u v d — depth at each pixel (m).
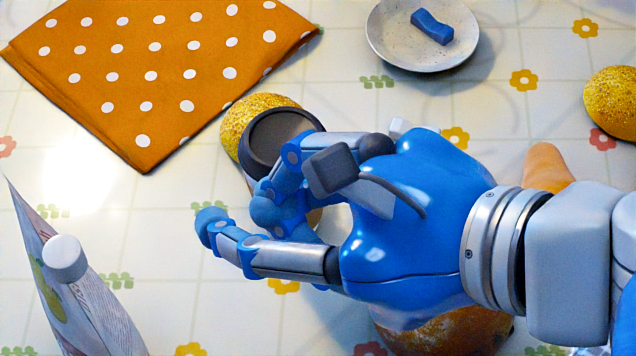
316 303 0.698
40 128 0.806
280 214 0.527
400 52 0.836
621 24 0.861
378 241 0.441
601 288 0.393
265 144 0.653
